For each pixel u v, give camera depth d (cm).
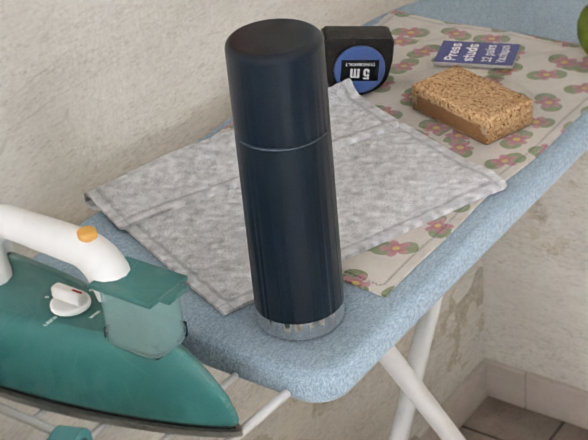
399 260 125.4
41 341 113.0
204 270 126.3
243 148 109.3
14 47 135.1
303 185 109.6
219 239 129.9
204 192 136.7
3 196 138.6
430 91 145.4
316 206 111.1
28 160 140.3
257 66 104.4
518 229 225.4
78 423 156.5
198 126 161.5
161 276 108.8
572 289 224.9
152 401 110.5
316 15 175.8
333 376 113.5
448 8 169.9
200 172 139.9
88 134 146.6
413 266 124.4
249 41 106.5
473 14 167.9
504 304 234.4
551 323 230.6
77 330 112.4
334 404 203.2
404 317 120.0
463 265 126.8
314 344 116.5
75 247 109.2
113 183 138.8
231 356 117.2
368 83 151.3
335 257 115.0
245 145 109.0
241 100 106.9
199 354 119.2
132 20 148.0
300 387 113.9
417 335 169.5
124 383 110.8
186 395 109.5
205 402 109.2
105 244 109.4
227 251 128.3
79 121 145.0
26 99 138.0
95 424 159.0
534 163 138.0
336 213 113.9
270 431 190.5
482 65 155.3
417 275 123.6
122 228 133.0
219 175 139.1
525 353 236.8
